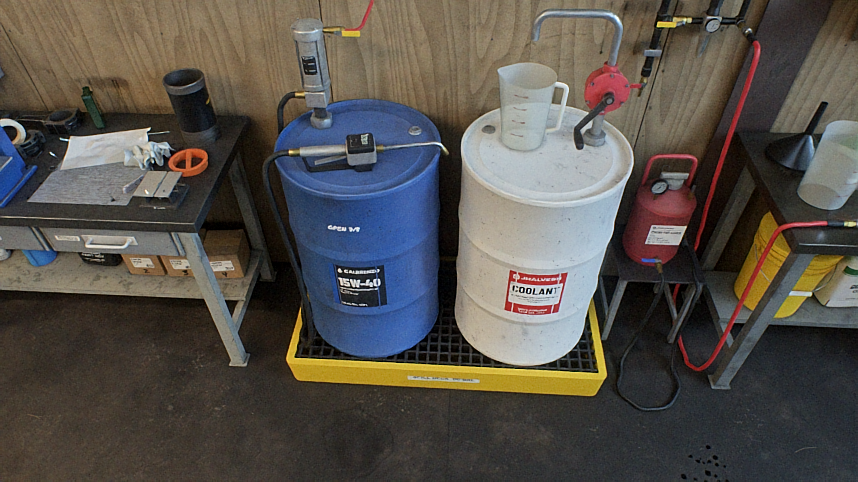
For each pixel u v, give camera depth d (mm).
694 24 1987
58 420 2398
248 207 2585
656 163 2404
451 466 2236
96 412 2421
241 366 2569
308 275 2217
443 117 2318
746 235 2651
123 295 2873
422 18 2037
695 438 2302
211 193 2022
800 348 2594
